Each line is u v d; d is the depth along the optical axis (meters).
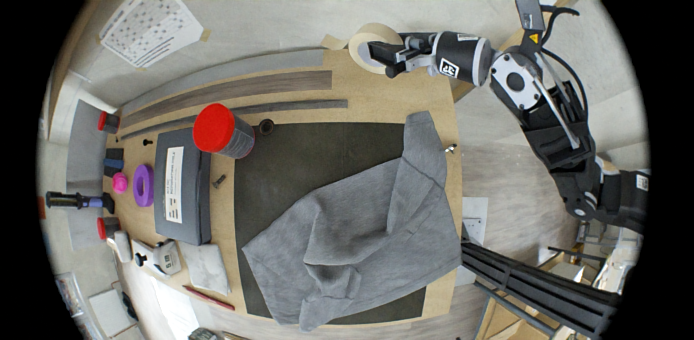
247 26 0.264
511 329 0.695
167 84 0.335
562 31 0.092
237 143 0.266
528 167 1.081
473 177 1.070
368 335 0.963
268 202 0.312
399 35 0.227
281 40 0.324
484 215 0.582
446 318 0.970
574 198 0.103
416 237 0.305
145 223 0.301
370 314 0.292
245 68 0.333
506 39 0.233
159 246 0.251
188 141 0.276
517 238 1.025
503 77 0.114
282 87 0.329
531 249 1.011
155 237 0.299
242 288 0.294
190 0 0.151
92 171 0.243
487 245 1.024
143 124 0.328
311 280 0.294
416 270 0.299
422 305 0.293
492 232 1.033
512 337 0.830
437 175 0.311
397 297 0.294
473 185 1.065
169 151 0.274
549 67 0.076
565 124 0.073
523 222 1.037
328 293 0.281
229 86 0.329
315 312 0.281
